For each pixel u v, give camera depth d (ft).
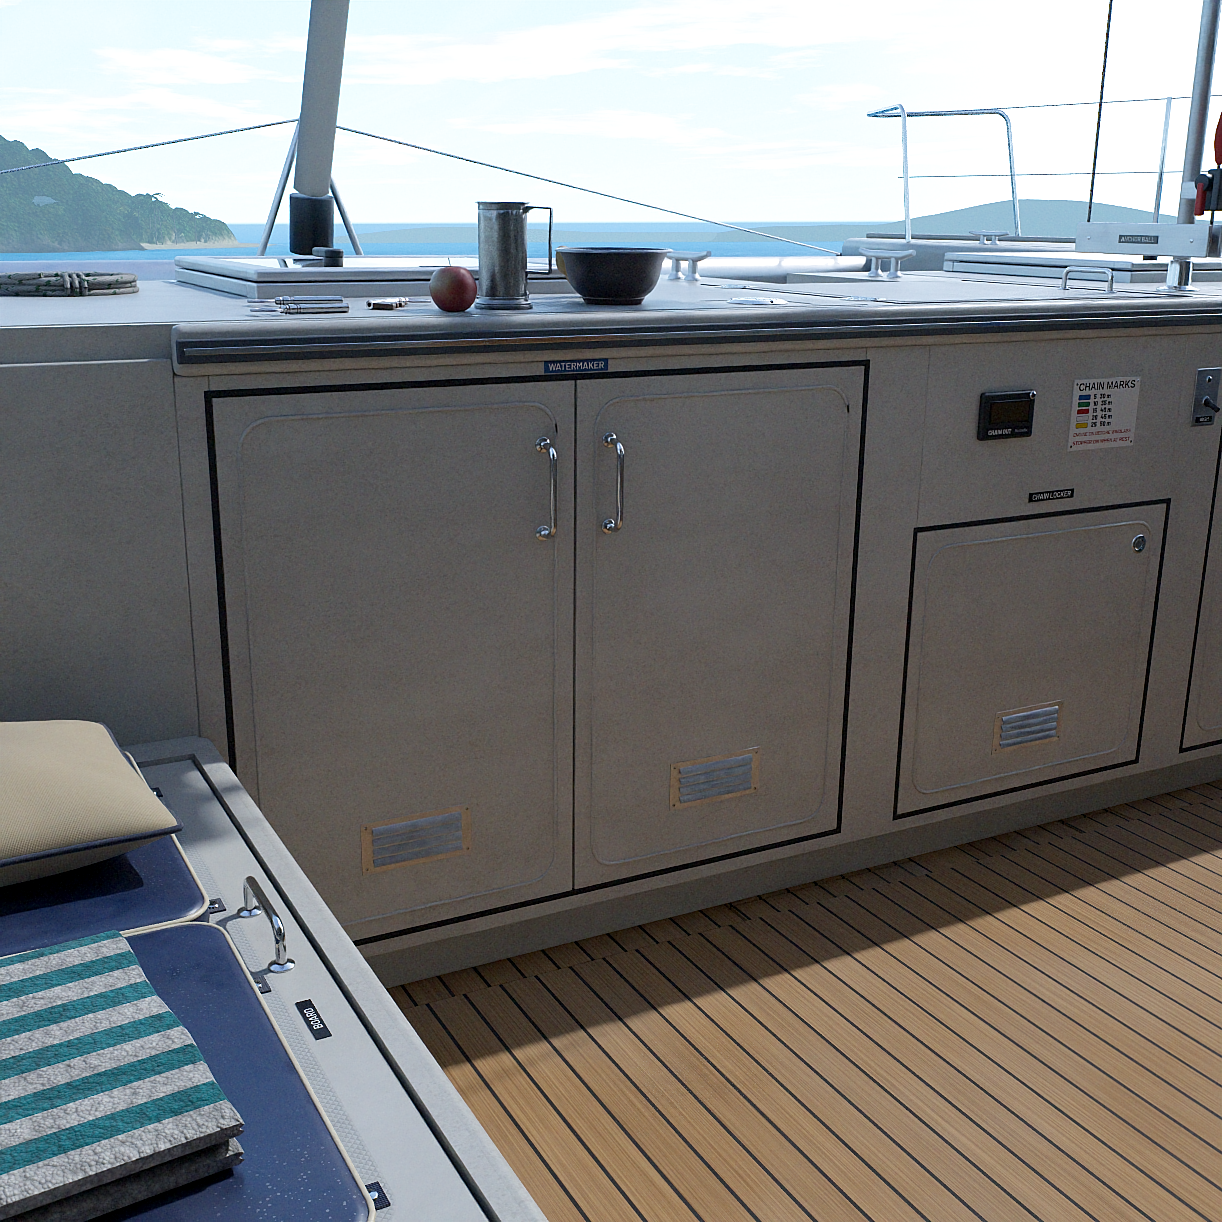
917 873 7.875
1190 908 7.478
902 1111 5.760
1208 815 8.642
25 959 3.527
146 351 5.308
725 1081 5.945
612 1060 6.082
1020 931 7.217
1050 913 7.407
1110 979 6.774
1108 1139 5.601
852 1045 6.212
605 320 6.088
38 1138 2.852
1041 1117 5.732
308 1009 3.804
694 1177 5.352
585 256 6.444
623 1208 5.182
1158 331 7.669
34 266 17.391
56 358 5.166
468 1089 5.871
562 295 7.285
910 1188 5.306
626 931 7.205
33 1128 2.882
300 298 6.294
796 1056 6.127
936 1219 5.144
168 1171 2.887
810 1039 6.254
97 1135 2.863
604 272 6.454
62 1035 3.209
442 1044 6.184
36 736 4.541
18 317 5.483
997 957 6.962
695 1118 5.700
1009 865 7.948
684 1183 5.319
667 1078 5.961
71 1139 2.850
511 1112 5.725
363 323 5.599
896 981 6.734
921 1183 5.334
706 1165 5.420
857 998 6.584
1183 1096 5.880
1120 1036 6.304
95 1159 2.798
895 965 6.877
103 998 3.360
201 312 5.847
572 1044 6.196
